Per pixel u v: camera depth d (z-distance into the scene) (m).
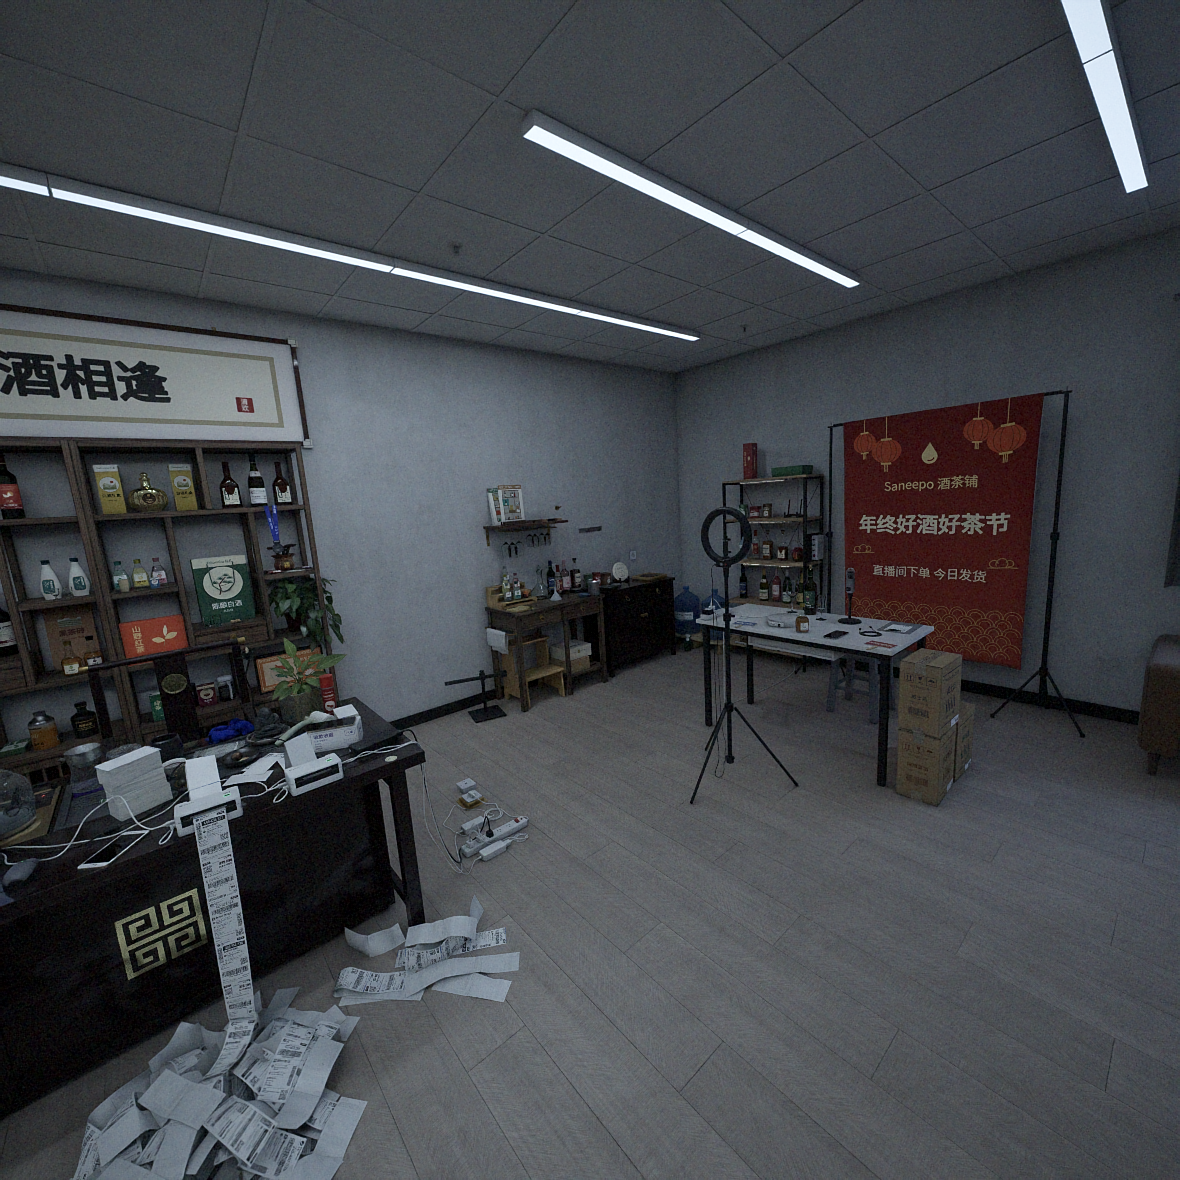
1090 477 3.195
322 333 3.291
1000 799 2.565
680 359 4.863
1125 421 3.047
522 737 3.590
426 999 1.714
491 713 4.004
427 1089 1.447
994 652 3.471
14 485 2.375
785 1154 1.256
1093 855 2.156
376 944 1.901
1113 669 3.252
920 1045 1.477
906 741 2.592
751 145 1.905
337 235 2.332
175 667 2.402
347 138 1.736
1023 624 3.323
